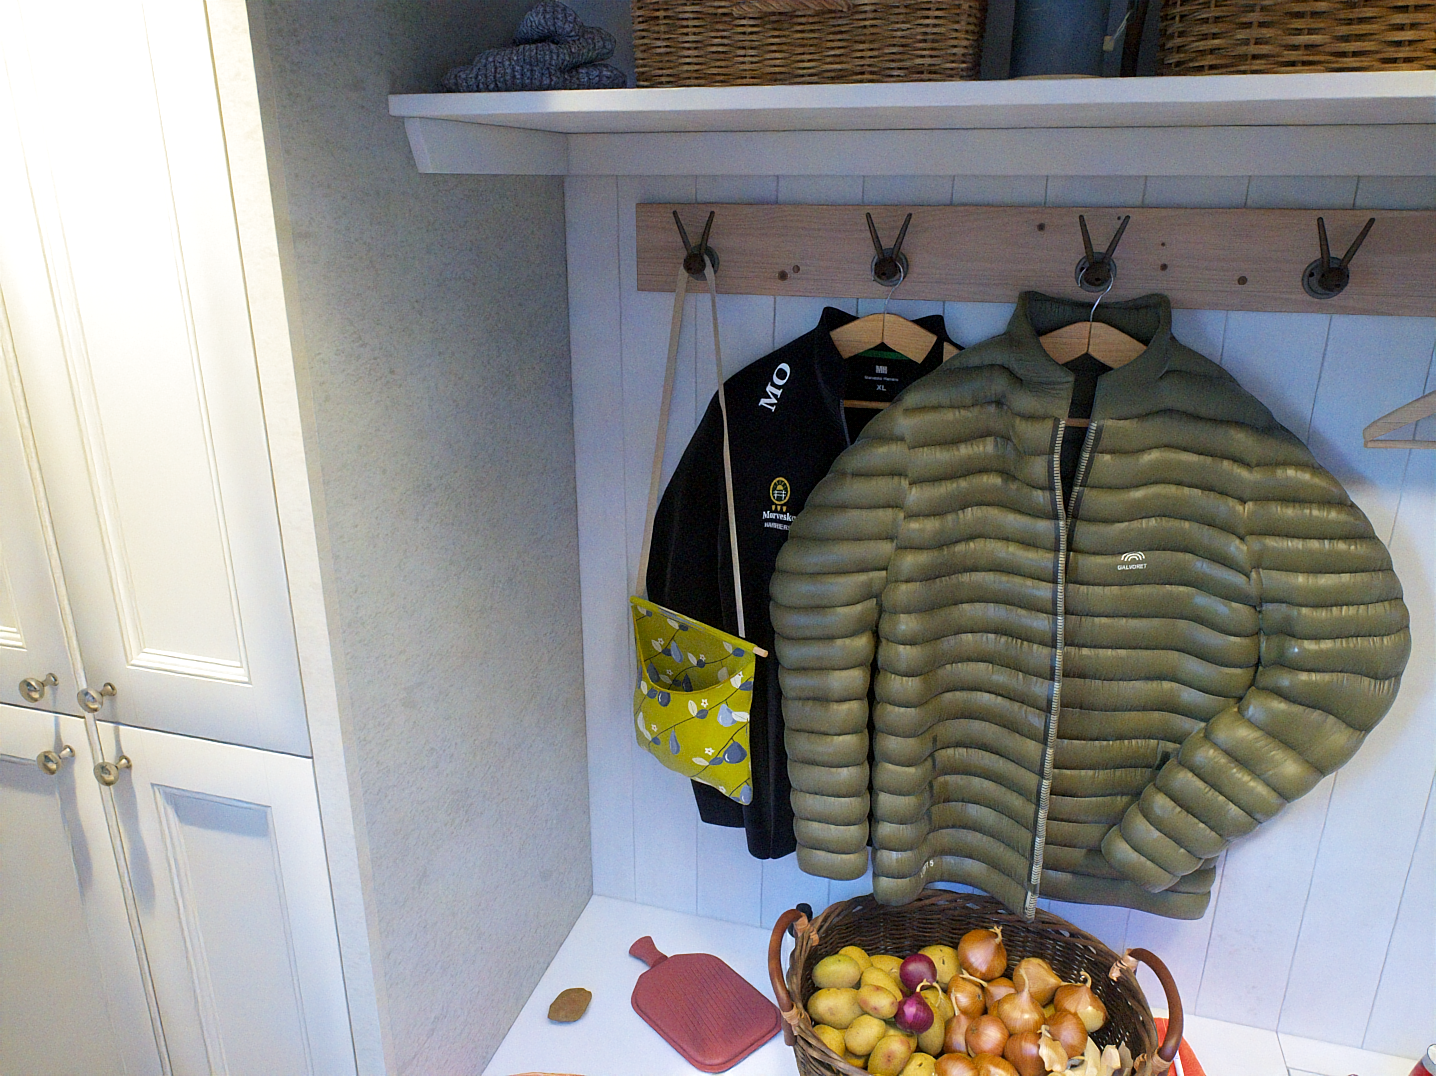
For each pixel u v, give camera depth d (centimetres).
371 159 115.2
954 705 159.7
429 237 127.9
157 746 129.5
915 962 166.0
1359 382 139.9
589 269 165.9
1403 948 162.9
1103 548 145.8
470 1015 159.5
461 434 140.0
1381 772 155.4
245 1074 147.6
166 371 112.4
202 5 96.3
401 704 131.9
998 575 151.6
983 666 157.2
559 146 155.7
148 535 120.6
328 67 106.8
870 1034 154.1
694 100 107.3
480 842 157.1
